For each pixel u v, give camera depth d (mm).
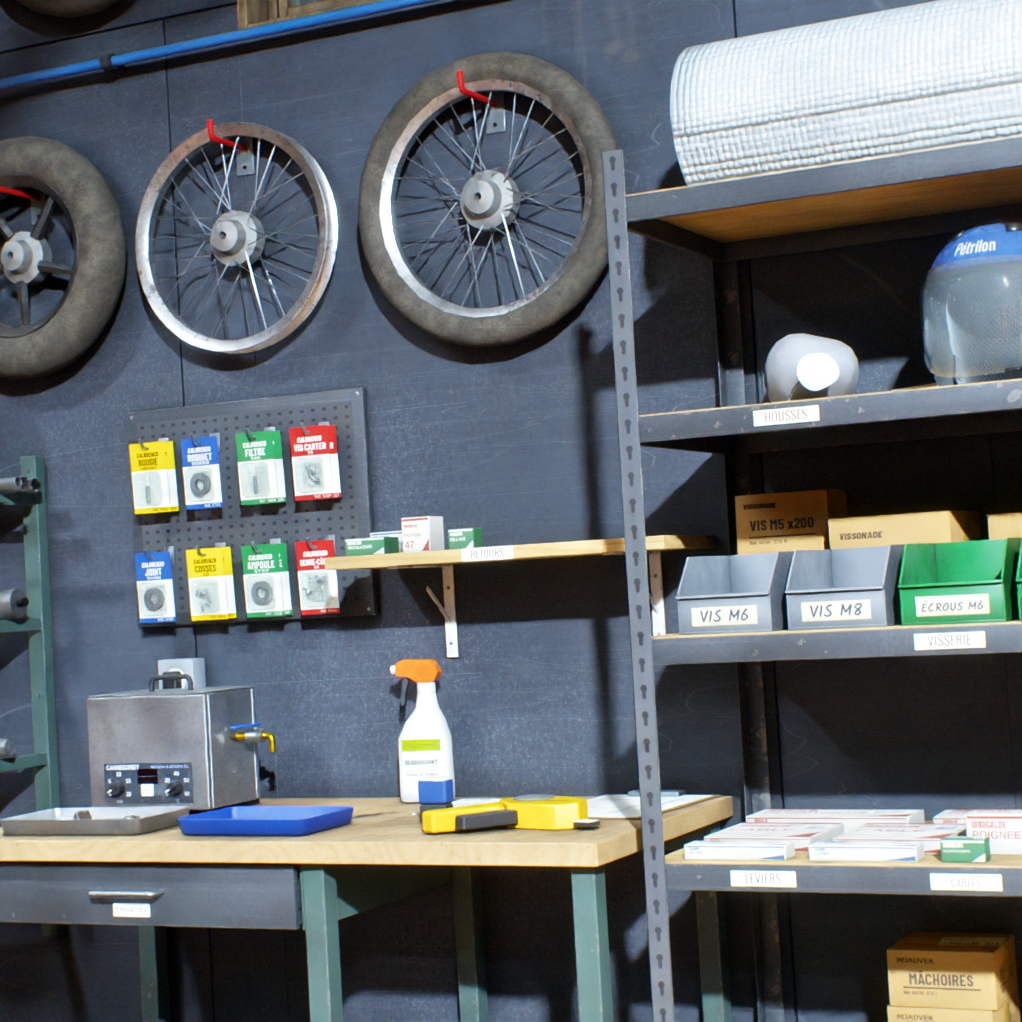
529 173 3702
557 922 3660
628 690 3603
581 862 2984
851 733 3420
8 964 4218
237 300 3984
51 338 4050
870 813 3240
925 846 2951
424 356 3795
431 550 3528
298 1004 3902
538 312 3595
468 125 3759
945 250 2969
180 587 4016
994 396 2803
